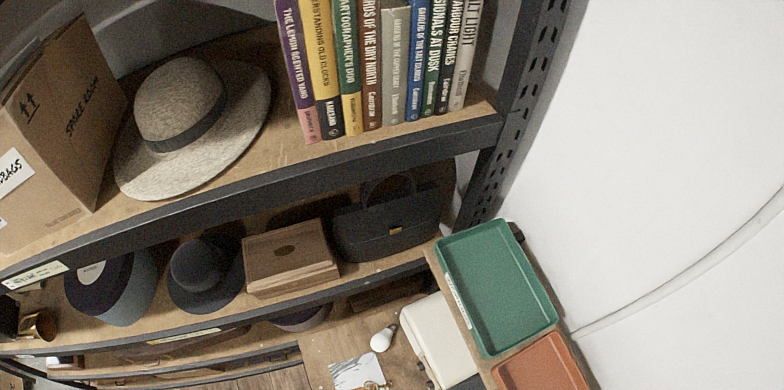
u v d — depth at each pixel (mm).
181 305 747
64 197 302
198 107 410
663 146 296
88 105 377
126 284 634
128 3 513
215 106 439
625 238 396
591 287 492
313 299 792
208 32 700
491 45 594
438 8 330
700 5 173
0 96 164
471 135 473
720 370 201
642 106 312
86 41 358
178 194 371
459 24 355
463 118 476
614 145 381
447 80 425
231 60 604
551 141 520
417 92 425
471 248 646
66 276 575
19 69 211
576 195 491
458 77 432
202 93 412
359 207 719
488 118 477
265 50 621
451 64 404
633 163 354
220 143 440
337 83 376
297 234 799
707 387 217
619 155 377
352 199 989
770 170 143
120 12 517
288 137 449
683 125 257
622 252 406
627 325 405
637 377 375
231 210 407
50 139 263
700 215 255
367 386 812
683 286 278
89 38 368
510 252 638
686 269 275
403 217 756
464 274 611
